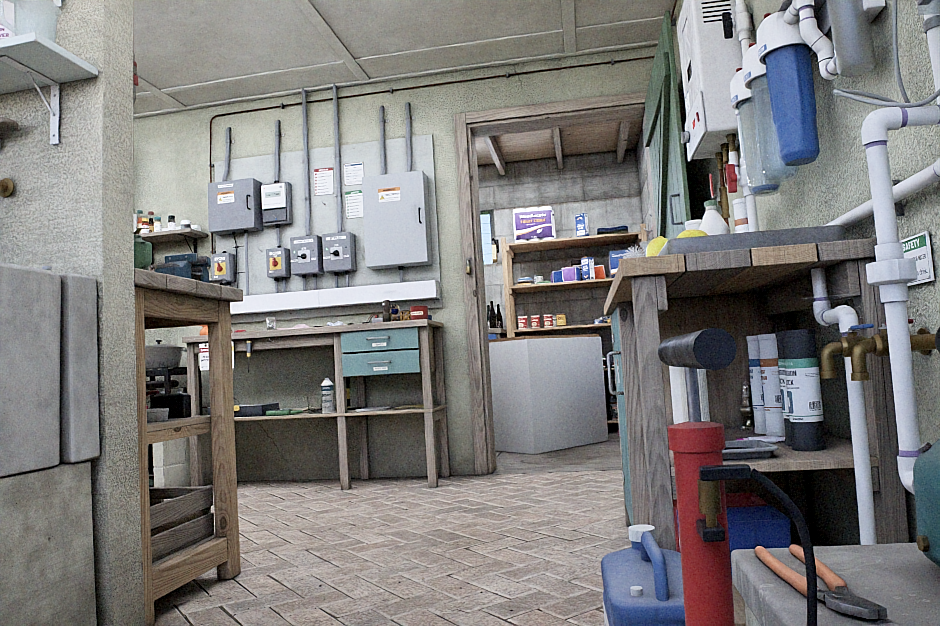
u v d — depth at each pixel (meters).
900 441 0.905
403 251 3.818
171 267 2.099
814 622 0.461
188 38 3.406
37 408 1.329
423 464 3.861
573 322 5.941
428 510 2.918
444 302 3.908
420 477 3.836
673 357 0.550
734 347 0.437
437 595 1.806
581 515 2.641
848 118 1.395
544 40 3.689
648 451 1.311
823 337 1.654
